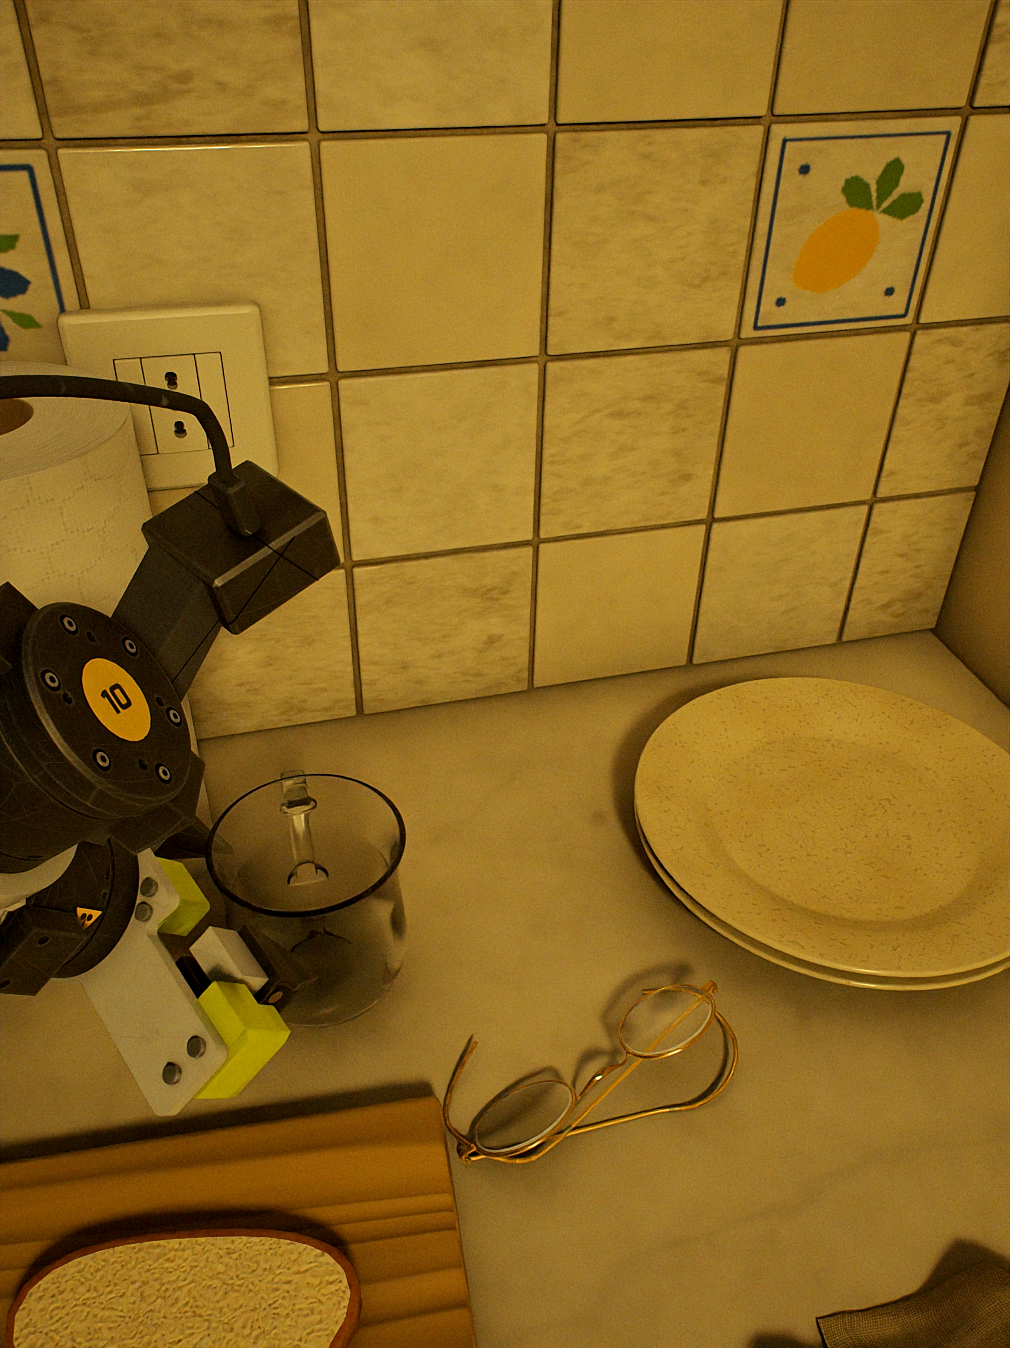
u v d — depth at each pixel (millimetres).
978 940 492
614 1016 488
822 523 653
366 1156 417
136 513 436
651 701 665
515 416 560
